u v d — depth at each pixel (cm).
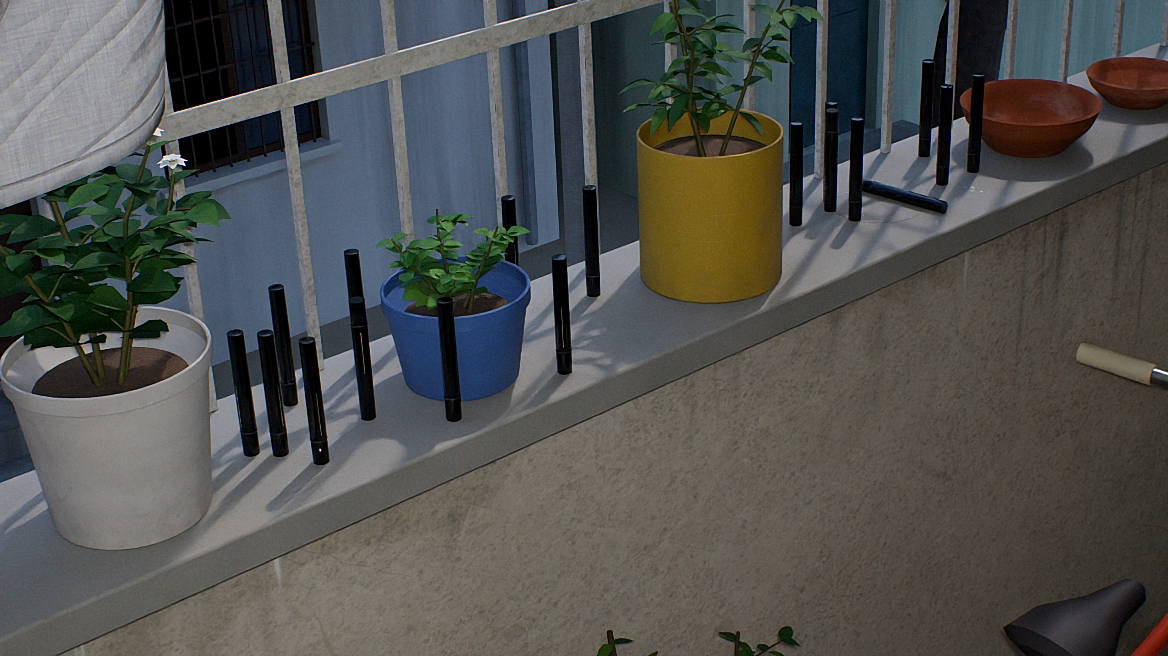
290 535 161.4
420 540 179.0
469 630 187.7
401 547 177.6
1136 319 256.0
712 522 208.2
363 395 174.1
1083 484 261.4
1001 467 245.3
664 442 198.2
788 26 190.1
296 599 170.9
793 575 222.0
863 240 209.6
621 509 197.1
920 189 222.9
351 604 175.7
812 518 220.7
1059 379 247.7
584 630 199.6
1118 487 268.5
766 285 197.5
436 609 183.5
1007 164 229.2
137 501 154.0
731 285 195.0
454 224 177.0
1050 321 241.5
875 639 238.7
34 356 159.3
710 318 192.7
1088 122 226.9
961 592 249.0
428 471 169.8
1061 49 253.5
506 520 186.0
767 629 222.1
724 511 209.0
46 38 116.5
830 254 206.4
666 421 197.3
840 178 227.2
